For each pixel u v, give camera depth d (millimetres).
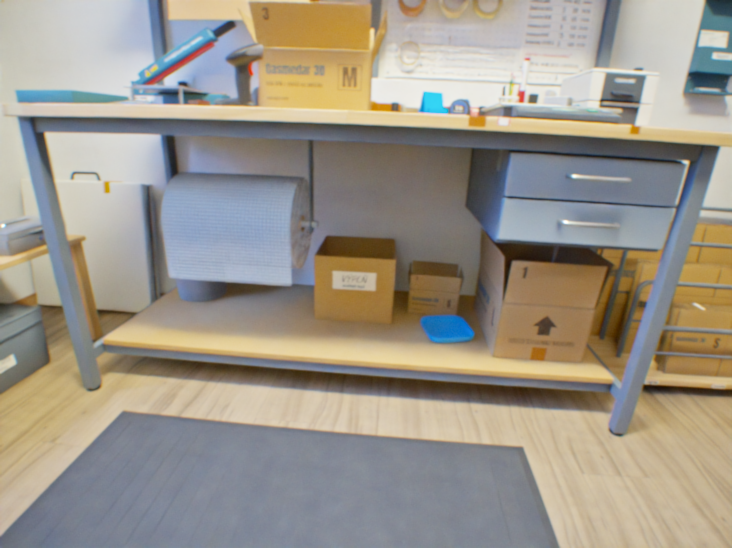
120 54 1581
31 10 1542
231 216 1156
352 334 1427
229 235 1171
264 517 901
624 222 997
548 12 1404
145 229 1731
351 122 912
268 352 1289
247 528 873
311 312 1582
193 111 929
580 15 1399
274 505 933
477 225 1724
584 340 1269
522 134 928
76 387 1313
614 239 1014
